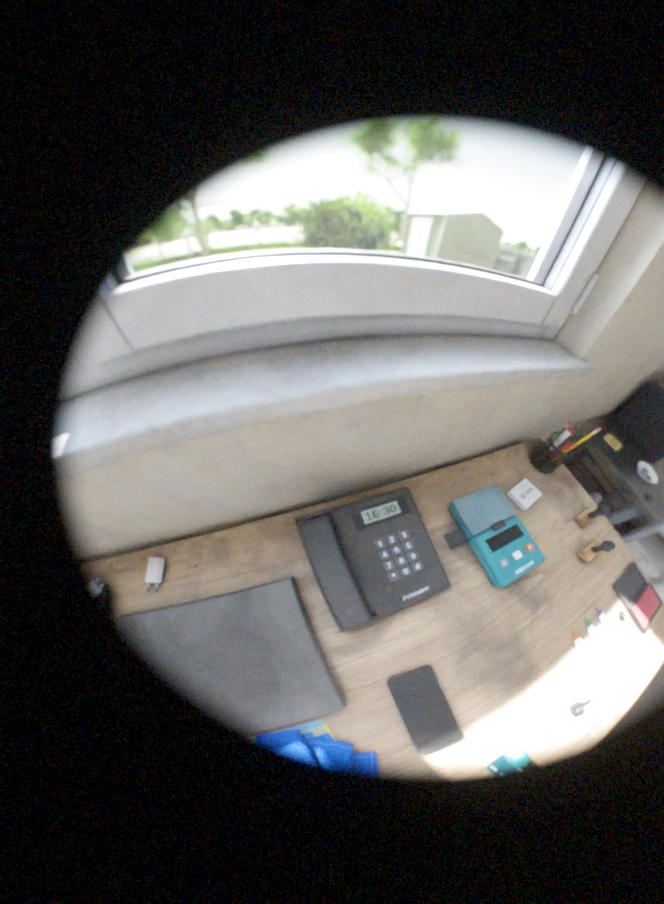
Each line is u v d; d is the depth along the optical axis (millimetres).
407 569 322
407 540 343
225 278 125
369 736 174
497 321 319
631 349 439
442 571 340
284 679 194
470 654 280
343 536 316
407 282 200
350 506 337
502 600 345
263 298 155
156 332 123
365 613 257
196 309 131
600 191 155
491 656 280
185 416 139
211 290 126
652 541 1018
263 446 242
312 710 175
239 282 133
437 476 487
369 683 230
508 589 360
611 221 183
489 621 319
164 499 221
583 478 1411
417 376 224
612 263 255
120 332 103
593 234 199
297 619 254
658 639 304
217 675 168
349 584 262
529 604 346
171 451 177
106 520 181
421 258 208
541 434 694
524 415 498
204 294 125
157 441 135
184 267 115
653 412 702
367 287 189
